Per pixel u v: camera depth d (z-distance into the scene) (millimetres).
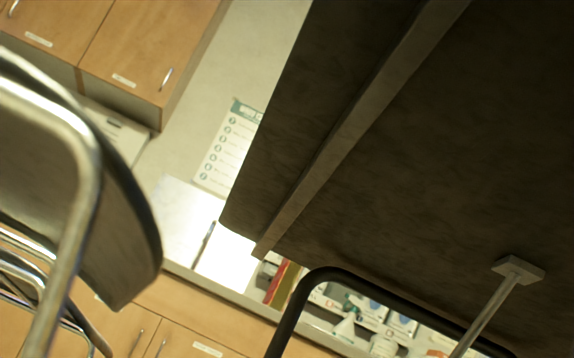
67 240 407
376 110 891
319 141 1145
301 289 1583
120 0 3926
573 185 950
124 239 568
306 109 1072
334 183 1261
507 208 1079
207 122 4191
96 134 441
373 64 900
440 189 1116
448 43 805
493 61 800
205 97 4219
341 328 3866
